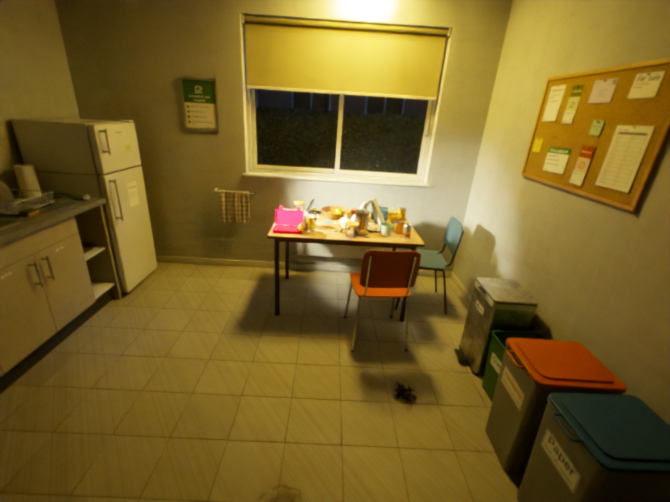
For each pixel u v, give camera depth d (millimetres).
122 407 1916
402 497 1550
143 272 3209
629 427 1222
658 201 1457
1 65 2367
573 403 1313
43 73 2712
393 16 2809
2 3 2350
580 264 1880
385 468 1674
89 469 1585
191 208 3465
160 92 3042
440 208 3452
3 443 1679
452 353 2532
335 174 3424
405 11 2795
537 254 2265
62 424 1795
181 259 3678
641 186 1520
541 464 1400
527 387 1506
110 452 1668
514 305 2100
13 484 1505
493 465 1721
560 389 1433
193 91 3032
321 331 2691
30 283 2032
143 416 1869
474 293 2394
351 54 2956
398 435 1852
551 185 2161
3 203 2052
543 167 2225
